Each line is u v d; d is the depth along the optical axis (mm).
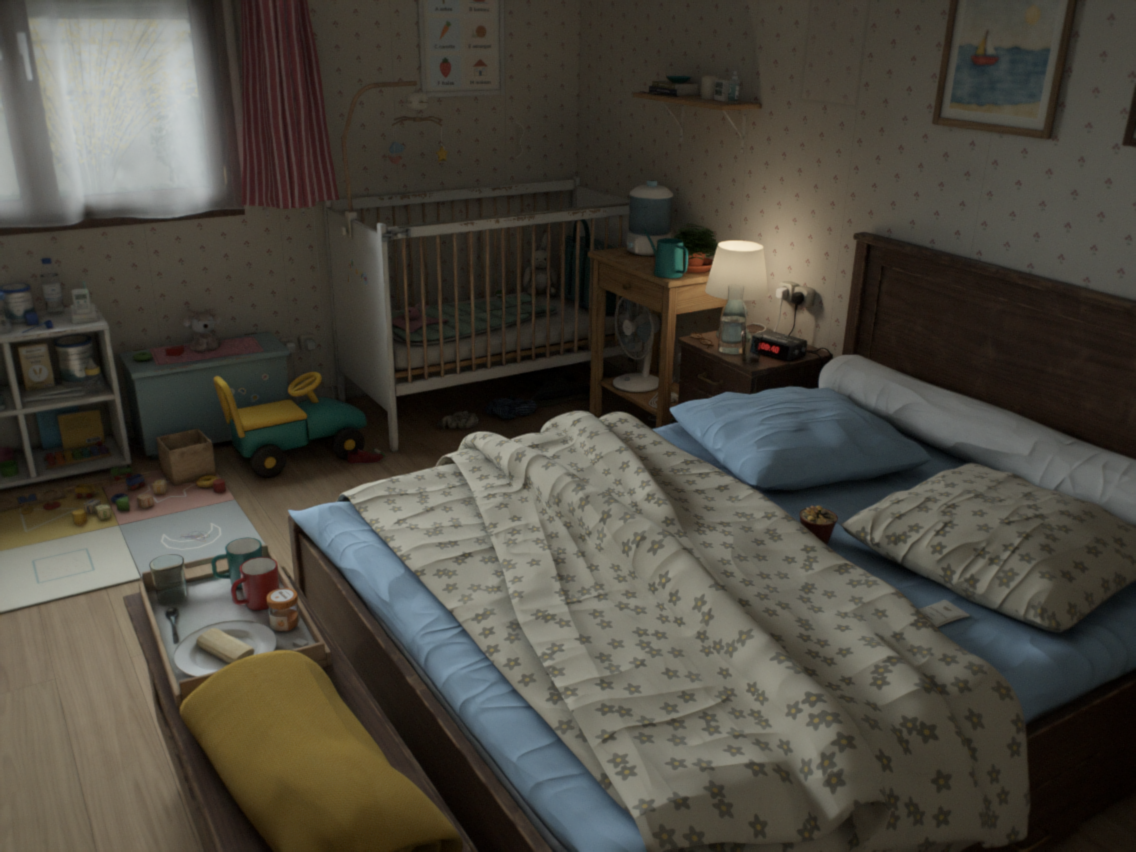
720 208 4048
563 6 4566
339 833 1511
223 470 3952
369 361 4179
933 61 3078
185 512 3613
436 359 4129
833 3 3363
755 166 3830
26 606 3056
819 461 2704
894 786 1690
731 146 3923
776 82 3653
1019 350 2968
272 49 3727
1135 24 2555
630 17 4308
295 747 1676
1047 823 2171
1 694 2681
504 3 4418
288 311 4388
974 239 3075
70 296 3918
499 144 4635
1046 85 2777
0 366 3858
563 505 2410
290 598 2152
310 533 2566
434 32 4293
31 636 2922
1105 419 2781
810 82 3515
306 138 3905
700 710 1783
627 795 1594
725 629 1922
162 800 2341
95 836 2238
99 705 2647
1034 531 2271
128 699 2671
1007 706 1842
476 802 1860
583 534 2343
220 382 3775
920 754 1714
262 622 2201
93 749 2494
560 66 4659
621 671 1883
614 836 1592
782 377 3568
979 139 2995
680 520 2404
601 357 4386
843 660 1905
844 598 2124
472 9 4344
